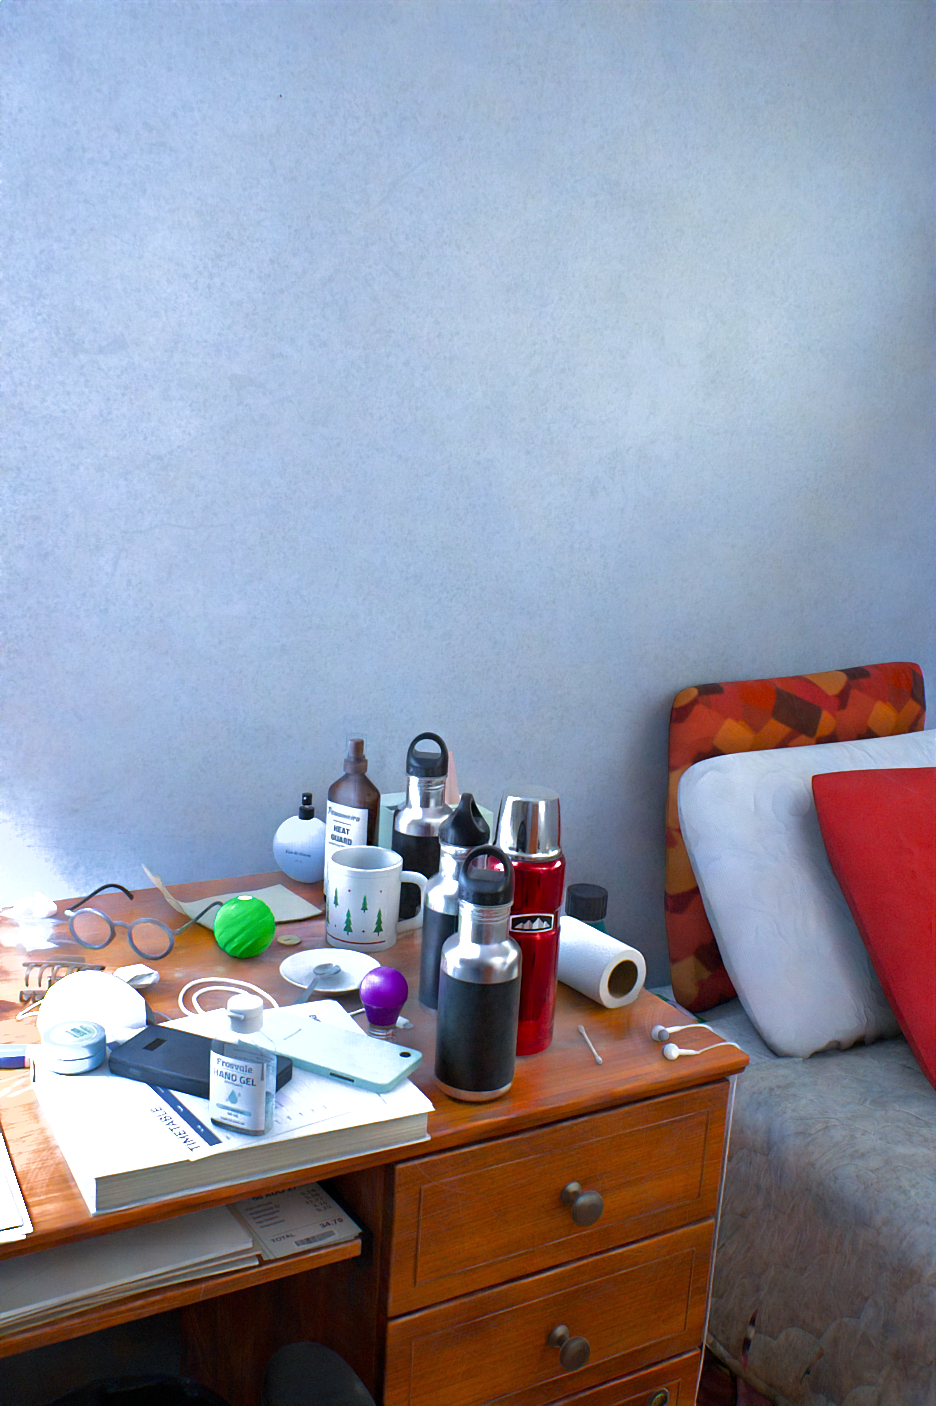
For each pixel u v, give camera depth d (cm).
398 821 156.1
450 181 175.9
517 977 119.7
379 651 185.5
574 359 190.9
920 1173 158.2
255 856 182.9
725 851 192.6
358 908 149.2
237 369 167.4
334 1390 110.6
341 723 185.0
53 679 164.4
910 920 180.6
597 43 182.1
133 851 174.2
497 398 186.1
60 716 165.8
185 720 173.8
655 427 200.2
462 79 173.7
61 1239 100.8
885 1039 192.6
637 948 220.6
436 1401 123.5
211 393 166.4
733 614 215.4
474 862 133.1
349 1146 111.2
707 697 207.2
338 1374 112.6
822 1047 185.5
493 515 189.8
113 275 157.7
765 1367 166.0
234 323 166.0
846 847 186.9
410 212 174.1
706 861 193.6
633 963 141.8
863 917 183.7
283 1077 114.5
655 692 211.0
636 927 219.5
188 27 156.0
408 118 171.3
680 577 208.5
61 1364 165.7
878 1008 189.6
